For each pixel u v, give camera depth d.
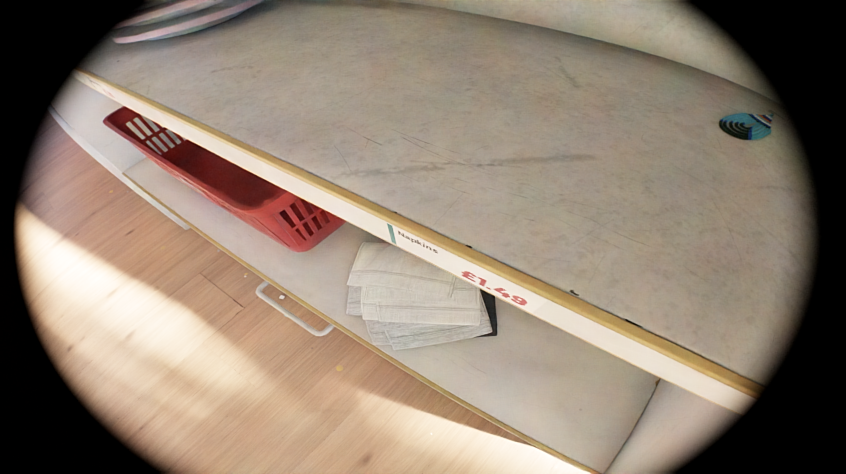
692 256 0.160
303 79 0.278
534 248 0.166
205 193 0.481
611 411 0.358
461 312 0.419
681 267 0.156
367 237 0.522
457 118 0.234
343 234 0.527
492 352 0.409
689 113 0.236
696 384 0.140
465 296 0.428
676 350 0.132
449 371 0.397
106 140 0.583
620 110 0.238
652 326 0.139
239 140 0.231
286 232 0.427
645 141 0.215
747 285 0.148
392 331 0.421
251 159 0.229
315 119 0.239
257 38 0.347
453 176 0.199
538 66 0.281
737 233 0.167
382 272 0.452
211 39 0.358
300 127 0.234
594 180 0.194
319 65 0.293
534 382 0.385
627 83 0.263
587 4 0.296
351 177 0.201
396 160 0.209
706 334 0.135
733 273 0.153
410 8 0.385
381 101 0.251
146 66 0.326
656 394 0.362
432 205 0.186
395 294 0.433
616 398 0.367
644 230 0.171
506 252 0.165
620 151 0.209
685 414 0.284
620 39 0.309
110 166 0.676
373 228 0.208
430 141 0.219
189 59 0.325
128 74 0.318
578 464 0.326
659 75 0.273
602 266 0.159
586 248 0.165
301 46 0.323
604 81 0.264
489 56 0.294
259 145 0.223
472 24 0.345
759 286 0.147
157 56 0.342
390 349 0.416
